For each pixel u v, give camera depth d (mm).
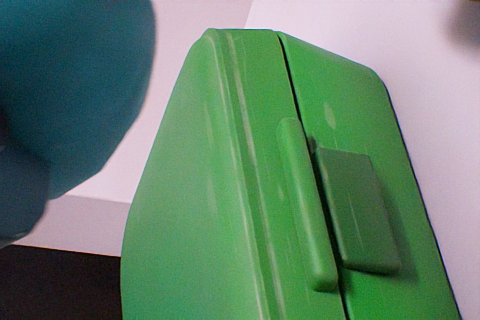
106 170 708
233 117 395
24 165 69
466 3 395
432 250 383
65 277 1087
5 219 65
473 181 374
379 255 360
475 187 372
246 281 348
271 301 341
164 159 449
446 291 372
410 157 419
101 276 1103
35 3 68
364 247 361
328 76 429
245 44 426
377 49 460
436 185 398
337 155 389
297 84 416
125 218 692
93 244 698
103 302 1073
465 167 380
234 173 379
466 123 384
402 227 385
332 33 508
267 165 382
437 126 403
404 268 370
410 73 429
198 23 933
